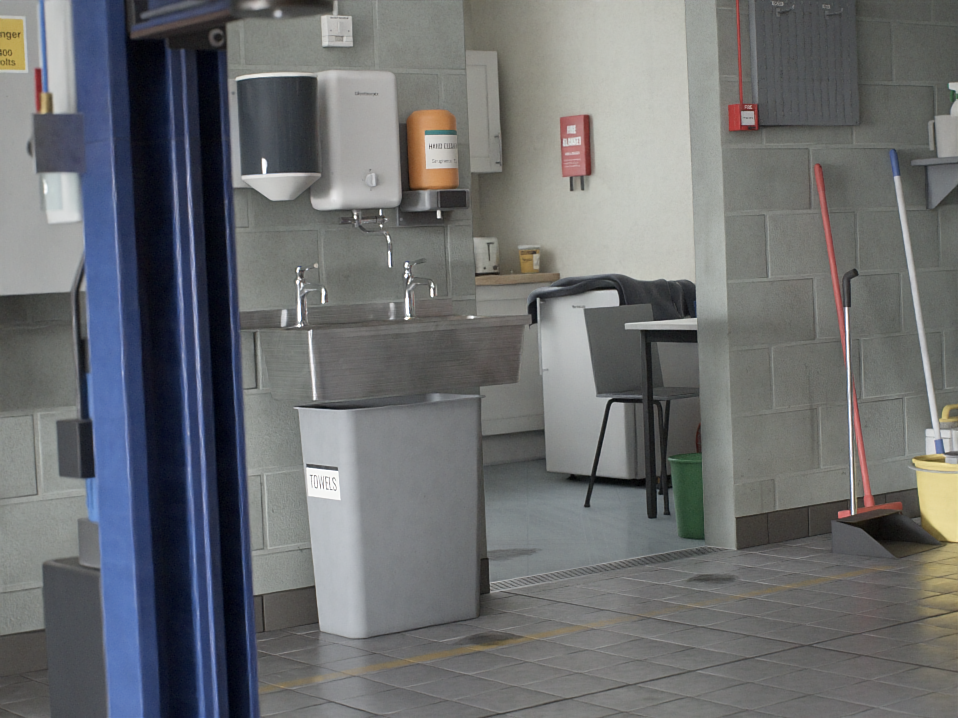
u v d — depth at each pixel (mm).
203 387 3366
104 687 3418
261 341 5428
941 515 6680
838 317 6867
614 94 9368
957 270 7393
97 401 3357
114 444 3318
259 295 5569
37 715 4666
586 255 9606
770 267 6793
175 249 3344
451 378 5525
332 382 5284
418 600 5538
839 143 6993
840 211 7003
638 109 9243
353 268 5759
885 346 7157
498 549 6950
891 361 7177
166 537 3437
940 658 4867
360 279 5775
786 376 6850
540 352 8836
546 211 9822
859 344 7075
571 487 8634
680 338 7366
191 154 3336
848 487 7051
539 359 8841
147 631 3309
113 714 3390
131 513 3288
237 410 3407
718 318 6709
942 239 7337
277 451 5614
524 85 9892
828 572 6181
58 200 3409
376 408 5403
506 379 5645
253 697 3436
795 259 6867
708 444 6788
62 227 5017
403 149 5843
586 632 5395
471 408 5615
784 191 6828
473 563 5649
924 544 6627
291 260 5631
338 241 5726
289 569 5645
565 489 8573
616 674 4854
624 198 9362
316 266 5520
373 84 5608
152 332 3427
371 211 5794
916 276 7252
